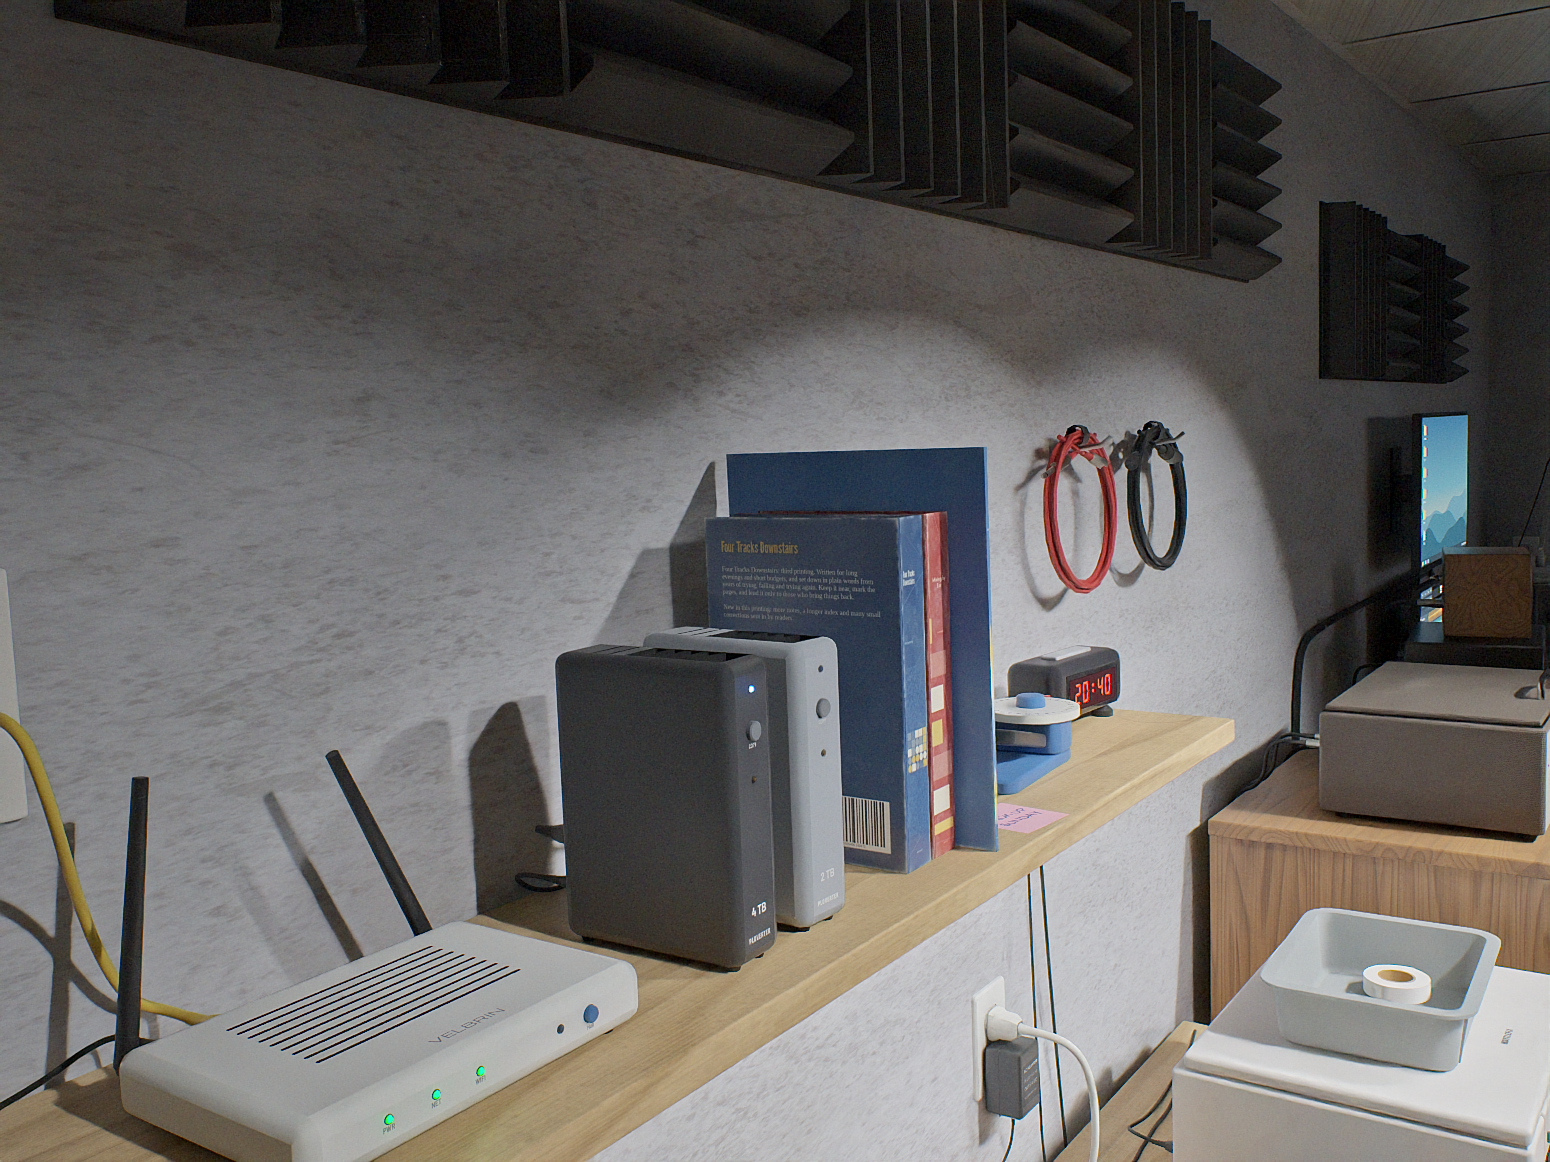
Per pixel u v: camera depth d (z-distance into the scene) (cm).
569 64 87.5
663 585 102.0
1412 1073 140.5
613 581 97.5
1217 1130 145.3
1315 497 251.8
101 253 66.9
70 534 66.0
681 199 102.5
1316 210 247.3
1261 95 206.8
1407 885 182.8
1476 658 244.2
